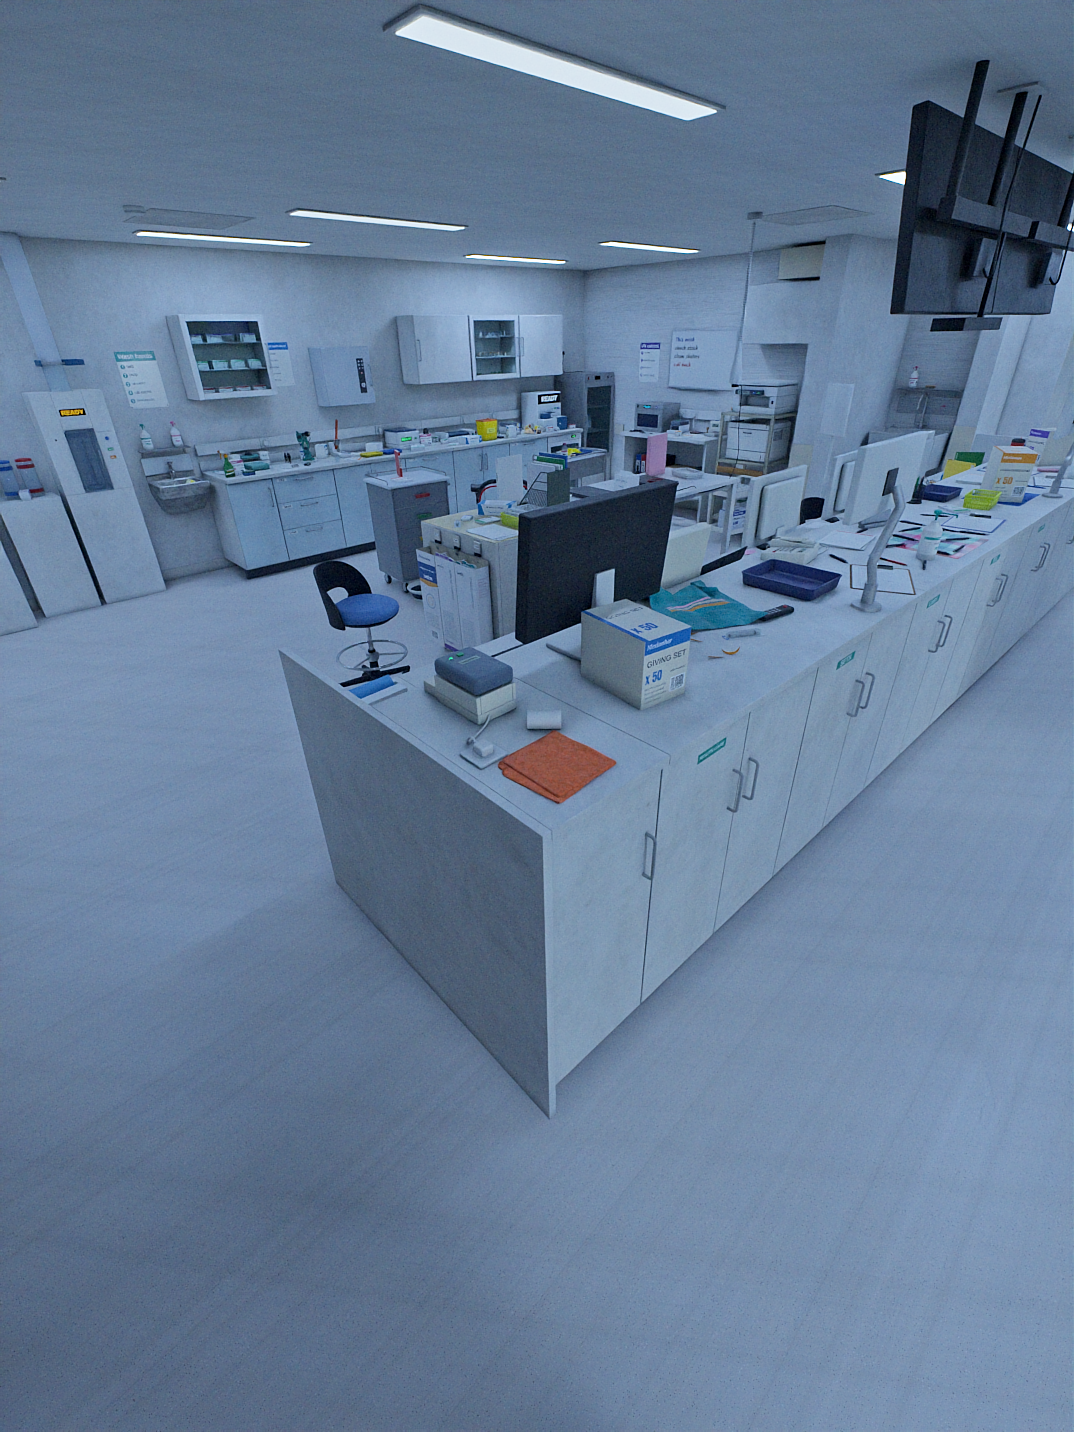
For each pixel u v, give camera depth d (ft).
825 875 8.578
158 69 6.083
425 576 13.488
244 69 6.126
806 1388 4.426
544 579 5.831
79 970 7.503
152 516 18.921
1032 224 8.625
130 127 7.690
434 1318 4.779
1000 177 7.434
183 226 14.207
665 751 5.061
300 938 7.843
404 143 8.563
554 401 25.860
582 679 6.144
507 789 4.676
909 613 8.094
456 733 5.351
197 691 13.457
